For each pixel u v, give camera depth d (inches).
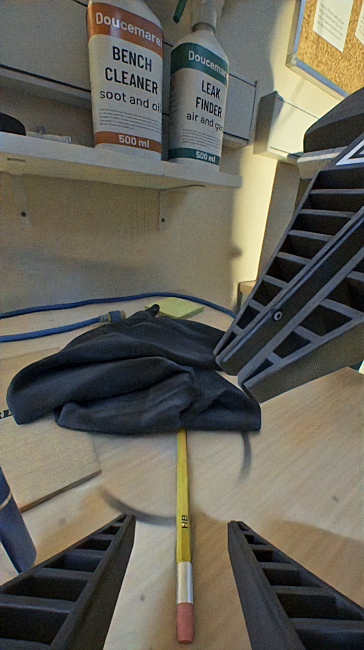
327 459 6.69
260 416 8.01
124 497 5.54
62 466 5.95
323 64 21.03
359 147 2.95
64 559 2.07
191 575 4.17
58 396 7.09
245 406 8.17
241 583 2.23
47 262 15.54
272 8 17.18
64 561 2.07
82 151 9.62
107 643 3.57
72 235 15.74
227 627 3.78
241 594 2.21
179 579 4.09
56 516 5.10
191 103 12.36
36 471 5.80
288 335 2.11
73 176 13.36
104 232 16.77
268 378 2.03
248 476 6.15
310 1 18.11
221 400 8.17
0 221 13.48
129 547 2.67
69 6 10.70
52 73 11.26
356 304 2.22
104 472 6.06
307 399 8.99
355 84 24.15
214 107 13.12
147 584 4.21
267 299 2.82
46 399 7.05
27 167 11.16
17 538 3.60
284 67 19.53
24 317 14.56
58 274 16.16
